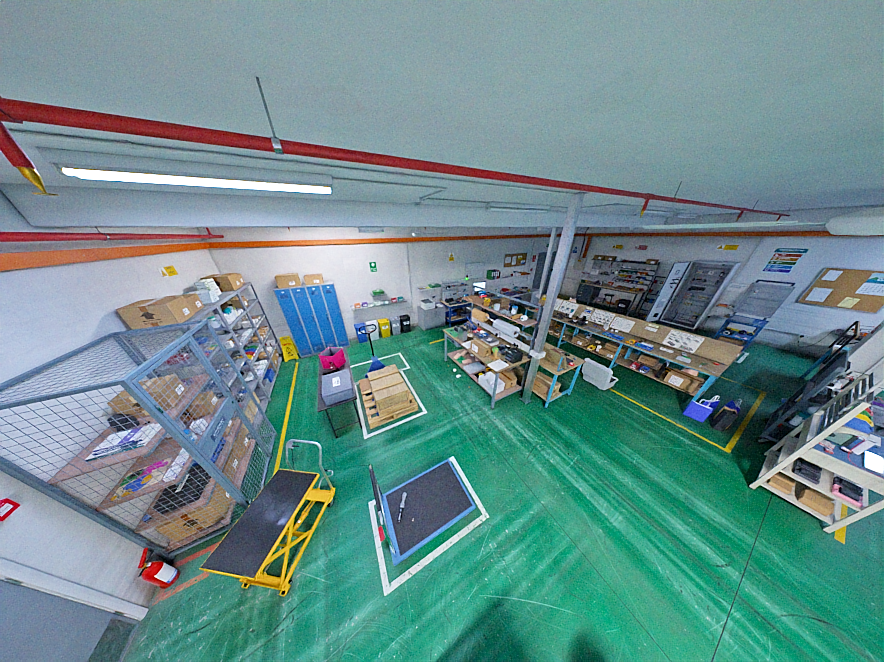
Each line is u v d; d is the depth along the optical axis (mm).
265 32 420
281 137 865
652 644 1506
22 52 455
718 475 2533
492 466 2673
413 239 5546
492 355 3502
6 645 1089
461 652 1489
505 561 1898
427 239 5727
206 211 1970
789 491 2216
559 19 405
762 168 1433
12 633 1113
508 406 3594
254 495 2261
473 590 1747
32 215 1573
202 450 1727
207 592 1760
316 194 2054
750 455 2750
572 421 3288
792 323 4949
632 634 1545
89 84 552
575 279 9151
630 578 1793
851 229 784
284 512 1751
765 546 1961
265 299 4623
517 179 1000
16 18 385
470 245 6533
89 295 1851
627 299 7668
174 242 3076
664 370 3812
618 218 5165
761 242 5061
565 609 1652
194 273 3343
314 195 2103
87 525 1482
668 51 481
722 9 391
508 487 2450
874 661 1434
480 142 945
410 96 622
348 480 2548
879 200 3312
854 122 824
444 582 1790
